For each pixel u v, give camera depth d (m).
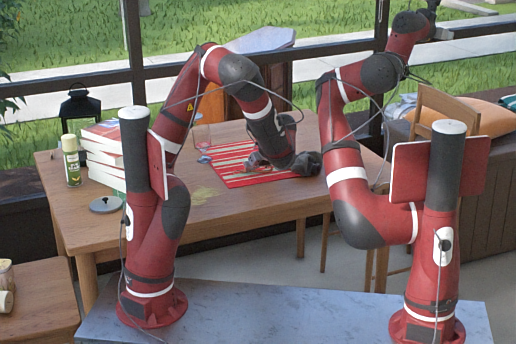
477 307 2.033
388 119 4.708
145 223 1.881
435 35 2.376
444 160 1.676
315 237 3.553
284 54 3.191
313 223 3.646
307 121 2.990
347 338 1.910
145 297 1.955
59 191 2.397
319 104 1.929
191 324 1.972
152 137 1.759
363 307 2.038
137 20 2.858
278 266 3.310
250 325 1.966
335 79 1.917
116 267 3.272
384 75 1.881
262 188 2.404
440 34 2.364
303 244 3.346
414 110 3.333
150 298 1.956
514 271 3.252
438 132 1.658
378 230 1.780
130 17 2.842
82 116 2.499
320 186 2.414
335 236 3.560
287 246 3.475
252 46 4.087
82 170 2.553
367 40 3.353
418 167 1.726
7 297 2.215
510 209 3.280
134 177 1.827
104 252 2.155
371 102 3.534
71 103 2.508
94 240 2.094
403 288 3.135
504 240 3.349
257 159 2.423
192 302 2.068
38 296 2.303
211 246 3.443
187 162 2.610
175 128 2.027
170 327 1.961
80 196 2.361
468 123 2.781
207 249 3.440
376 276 2.678
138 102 2.998
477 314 2.002
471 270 3.263
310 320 1.984
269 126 2.053
